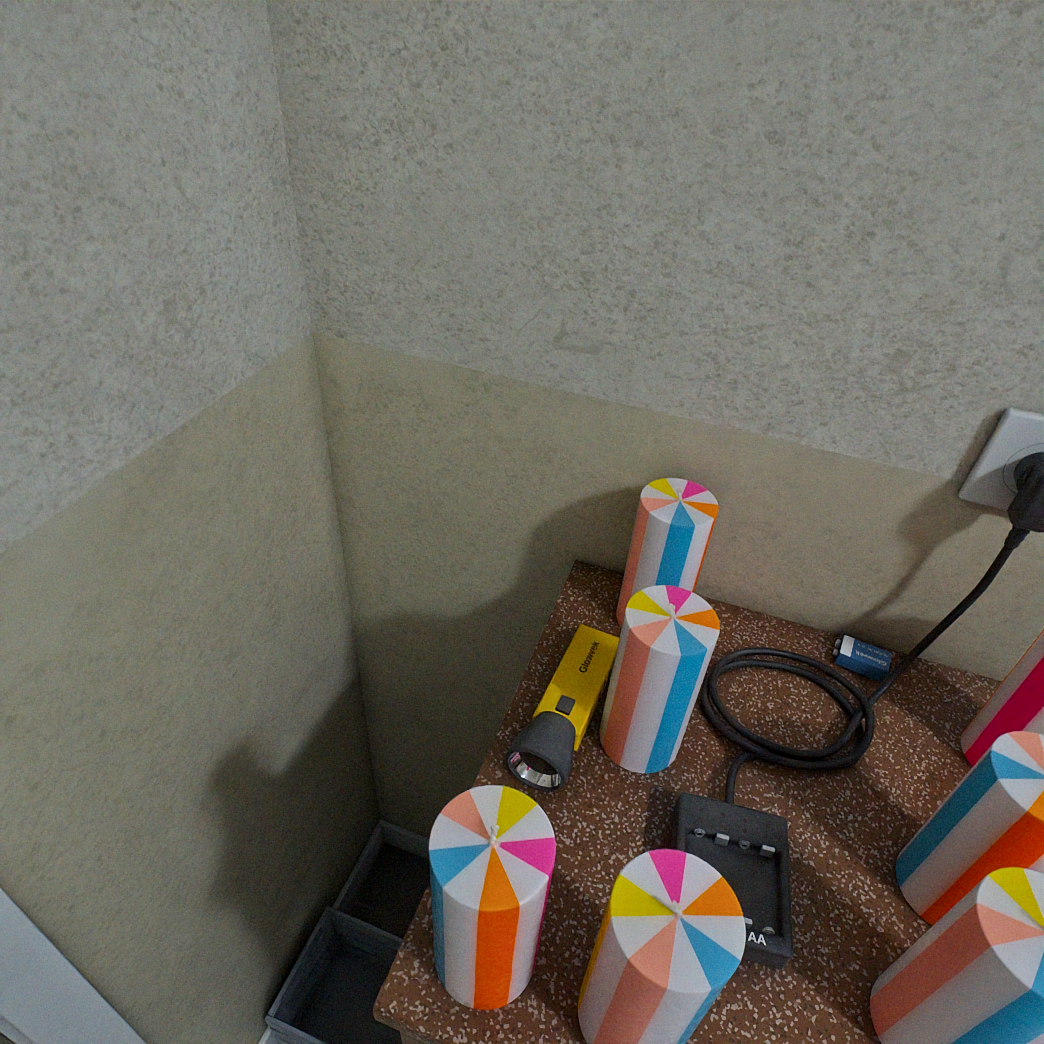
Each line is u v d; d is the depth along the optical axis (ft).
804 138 1.574
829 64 1.483
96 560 1.745
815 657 2.266
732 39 1.513
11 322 1.388
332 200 2.051
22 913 1.756
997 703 1.902
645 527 2.032
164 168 1.632
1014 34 1.361
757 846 1.695
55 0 1.308
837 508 2.082
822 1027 1.491
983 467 1.836
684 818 1.730
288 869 3.310
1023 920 1.202
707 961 1.126
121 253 1.583
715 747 1.993
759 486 2.128
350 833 3.980
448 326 2.167
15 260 1.363
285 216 2.077
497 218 1.917
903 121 1.497
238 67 1.762
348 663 3.343
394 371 2.338
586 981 1.393
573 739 1.857
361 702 3.625
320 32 1.789
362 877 4.286
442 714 3.468
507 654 3.017
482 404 2.295
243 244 1.942
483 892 1.186
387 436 2.517
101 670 1.857
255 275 2.021
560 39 1.621
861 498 2.038
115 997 2.290
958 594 2.114
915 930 1.650
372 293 2.190
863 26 1.429
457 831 1.263
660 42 1.560
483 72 1.716
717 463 2.130
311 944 3.602
